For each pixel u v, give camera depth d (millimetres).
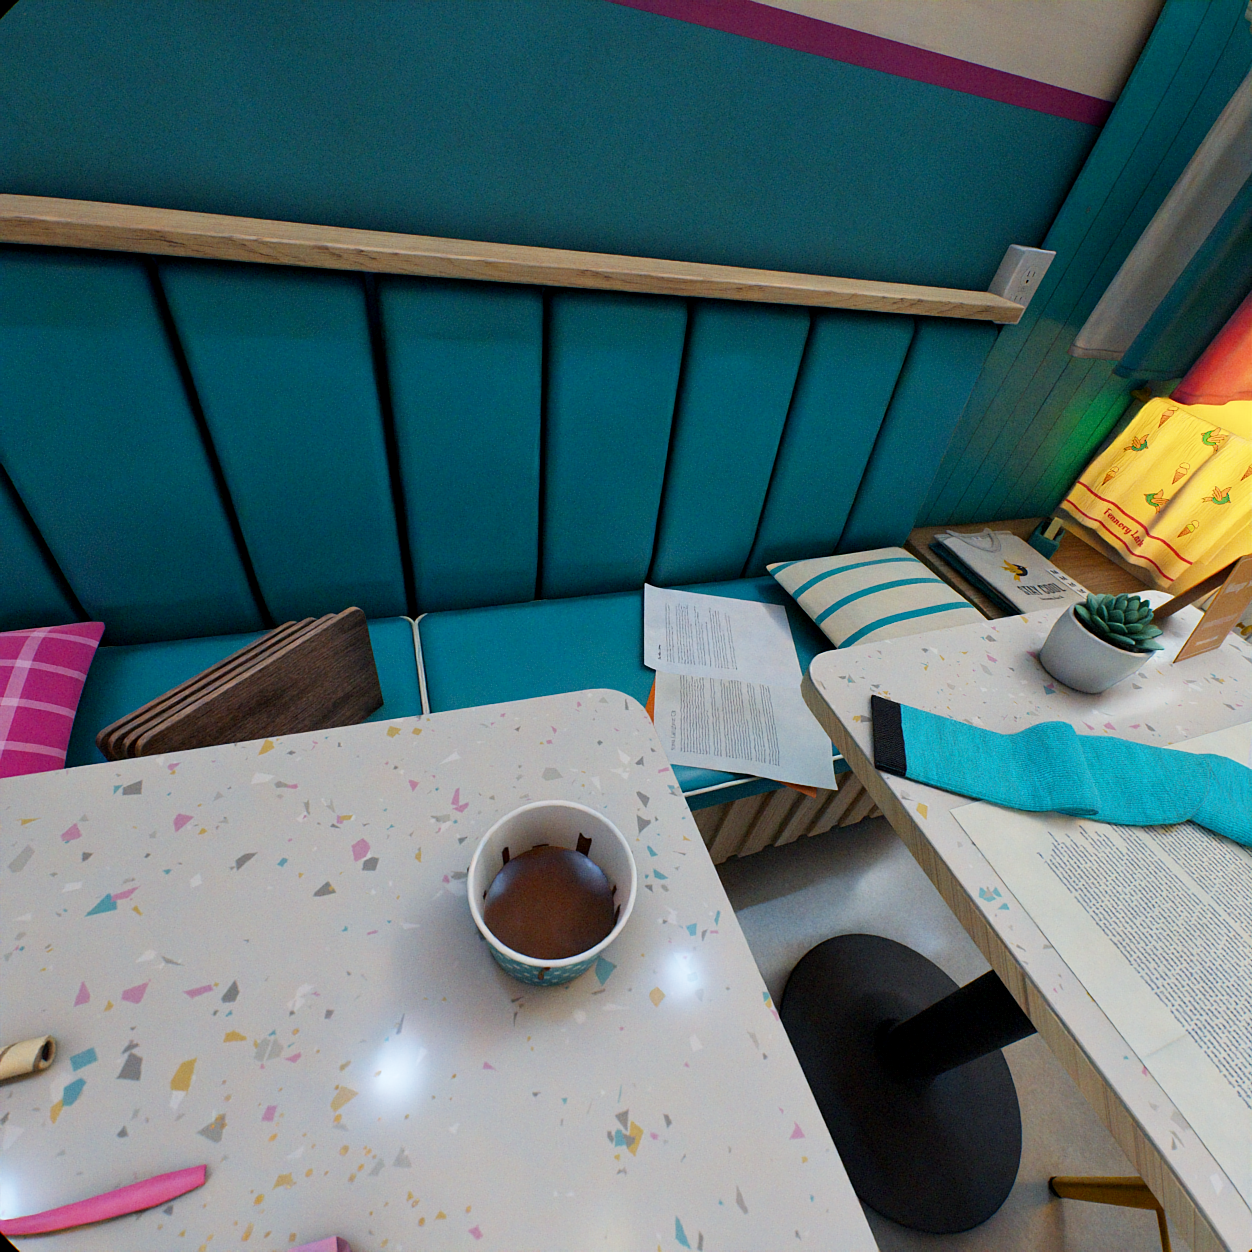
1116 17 838
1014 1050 1043
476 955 350
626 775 458
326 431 762
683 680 961
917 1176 875
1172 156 987
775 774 856
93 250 603
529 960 296
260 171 654
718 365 895
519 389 815
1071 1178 883
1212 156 862
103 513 731
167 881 354
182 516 763
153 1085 287
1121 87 908
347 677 743
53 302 604
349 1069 303
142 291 626
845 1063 962
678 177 792
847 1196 296
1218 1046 375
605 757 467
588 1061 320
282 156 652
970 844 459
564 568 1022
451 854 392
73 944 324
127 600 802
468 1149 287
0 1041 290
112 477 712
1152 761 519
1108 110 926
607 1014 338
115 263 607
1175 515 1282
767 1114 315
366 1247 259
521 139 710
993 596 1236
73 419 666
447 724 467
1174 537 1298
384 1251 259
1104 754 530
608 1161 292
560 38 663
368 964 338
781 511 1114
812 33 736
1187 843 490
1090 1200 845
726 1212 285
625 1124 303
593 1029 332
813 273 944
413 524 883
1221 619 673
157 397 680
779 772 860
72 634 754
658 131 750
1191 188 887
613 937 311
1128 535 1383
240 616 878
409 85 648
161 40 570
